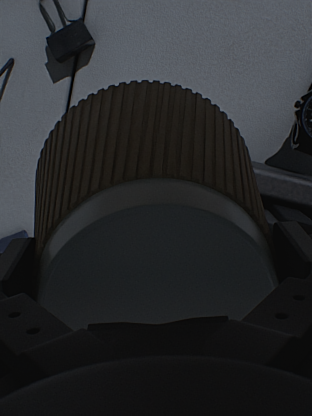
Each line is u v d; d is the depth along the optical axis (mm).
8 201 452
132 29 424
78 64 431
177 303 157
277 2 417
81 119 221
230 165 184
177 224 148
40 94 436
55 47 414
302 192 380
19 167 447
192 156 174
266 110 432
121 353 106
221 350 90
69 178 177
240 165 199
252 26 421
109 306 156
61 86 434
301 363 99
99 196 156
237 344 91
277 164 439
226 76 428
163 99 218
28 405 53
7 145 444
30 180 449
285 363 92
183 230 149
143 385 52
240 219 153
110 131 195
